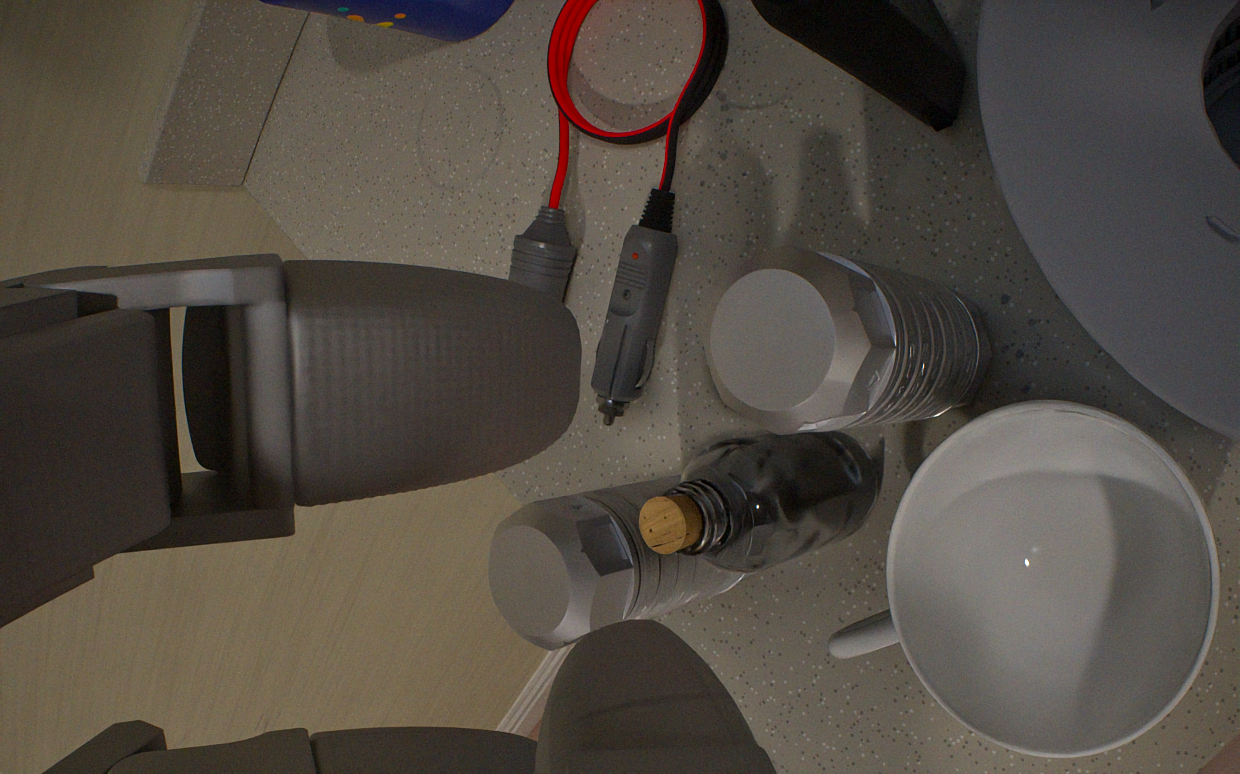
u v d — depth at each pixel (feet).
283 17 1.476
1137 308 0.526
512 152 1.258
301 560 2.981
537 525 0.862
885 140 0.910
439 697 4.600
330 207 1.552
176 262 0.276
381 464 0.290
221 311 0.289
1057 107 0.526
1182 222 0.489
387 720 4.400
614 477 1.251
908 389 0.726
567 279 1.213
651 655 0.263
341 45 1.462
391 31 1.374
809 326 0.643
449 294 0.286
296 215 1.623
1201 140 0.464
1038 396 0.865
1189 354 0.508
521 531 0.873
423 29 1.204
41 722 2.645
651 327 1.118
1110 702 0.746
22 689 2.474
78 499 0.222
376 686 4.046
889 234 0.935
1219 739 0.783
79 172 1.502
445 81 1.316
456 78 1.300
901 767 1.046
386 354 0.276
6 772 2.689
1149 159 0.492
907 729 1.033
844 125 0.936
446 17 1.173
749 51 0.987
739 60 0.999
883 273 0.718
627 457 1.231
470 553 3.695
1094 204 0.528
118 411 0.229
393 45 1.376
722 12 0.986
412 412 0.286
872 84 0.724
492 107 1.265
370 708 4.176
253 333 0.263
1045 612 0.866
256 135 1.655
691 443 1.160
